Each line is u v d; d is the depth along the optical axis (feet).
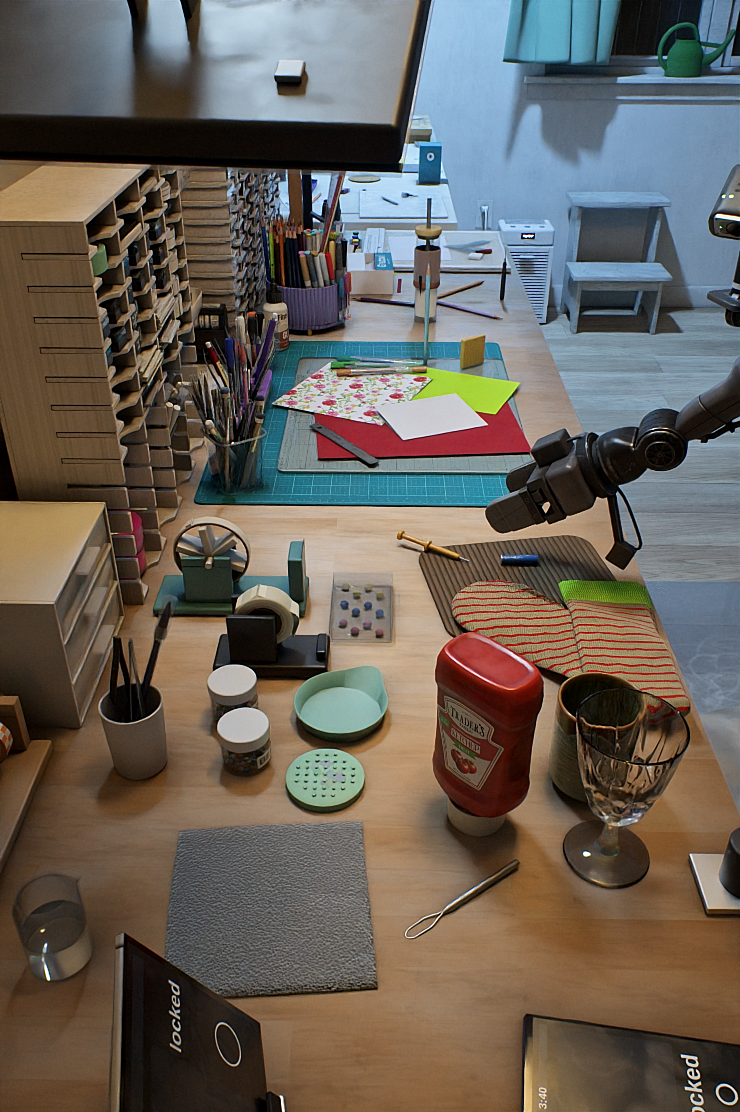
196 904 2.331
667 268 13.808
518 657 2.301
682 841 2.509
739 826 2.553
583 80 12.375
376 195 8.896
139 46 1.618
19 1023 2.080
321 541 3.781
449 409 4.755
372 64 1.546
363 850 2.473
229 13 1.650
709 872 2.393
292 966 2.190
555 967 2.197
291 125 1.485
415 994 2.140
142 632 3.274
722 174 13.096
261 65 1.566
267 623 2.967
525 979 2.172
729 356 12.366
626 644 3.056
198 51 1.599
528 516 3.266
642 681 2.898
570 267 12.909
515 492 3.260
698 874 2.388
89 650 2.943
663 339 12.903
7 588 2.677
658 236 13.564
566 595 3.358
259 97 1.522
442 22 12.153
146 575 3.573
